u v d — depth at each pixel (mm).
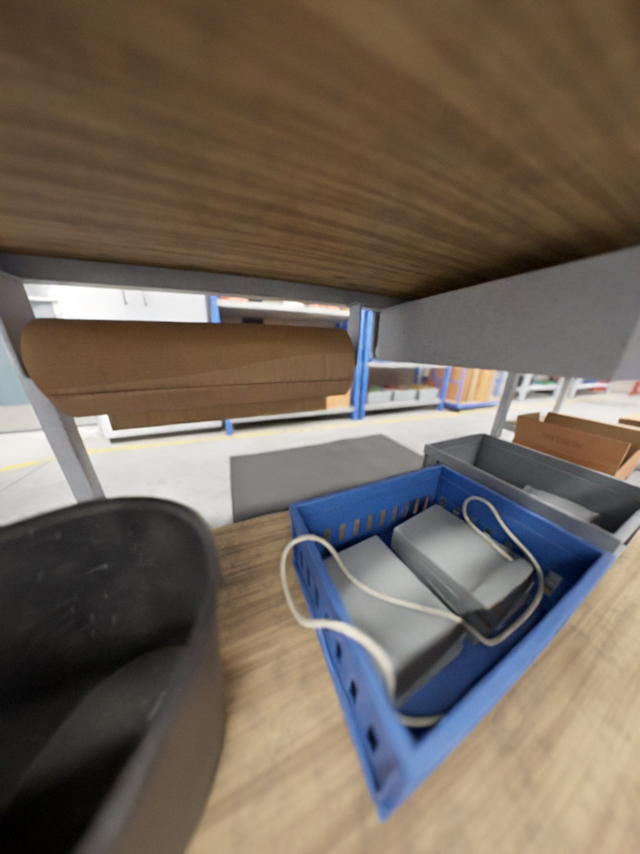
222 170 185
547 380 4419
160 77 116
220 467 1218
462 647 279
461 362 413
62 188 198
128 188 203
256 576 412
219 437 1639
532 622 323
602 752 212
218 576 159
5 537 190
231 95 127
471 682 261
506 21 92
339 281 500
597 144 146
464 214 237
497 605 286
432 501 550
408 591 330
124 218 251
